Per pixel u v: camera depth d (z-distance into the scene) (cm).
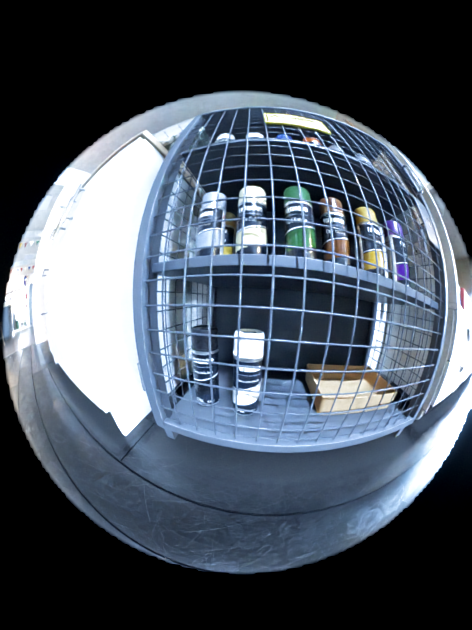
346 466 19.0
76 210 12.0
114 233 19.6
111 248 20.4
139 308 20.2
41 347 46.1
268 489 17.9
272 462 25.1
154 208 16.7
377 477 11.1
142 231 17.4
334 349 53.6
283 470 22.5
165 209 19.8
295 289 48.4
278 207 42.2
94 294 19.1
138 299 19.9
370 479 11.9
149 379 22.9
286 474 21.3
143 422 32.4
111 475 11.8
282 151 14.7
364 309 47.8
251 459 26.2
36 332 45.1
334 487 14.6
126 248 24.8
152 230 18.4
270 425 28.9
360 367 44.4
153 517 7.0
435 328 13.5
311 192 29.0
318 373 48.2
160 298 42.6
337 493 12.7
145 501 10.1
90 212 11.5
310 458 24.6
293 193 20.2
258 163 20.4
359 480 13.3
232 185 30.8
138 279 19.2
